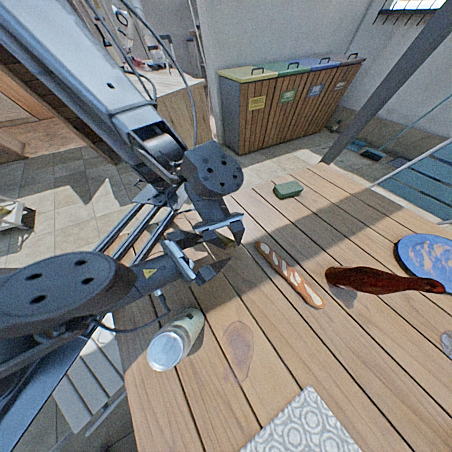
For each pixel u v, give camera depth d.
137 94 0.145
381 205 0.435
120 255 0.355
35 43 0.108
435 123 1.377
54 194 1.504
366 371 0.240
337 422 0.209
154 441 0.206
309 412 0.215
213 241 0.239
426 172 0.552
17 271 0.085
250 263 0.346
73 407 0.408
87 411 0.405
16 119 2.444
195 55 3.086
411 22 1.181
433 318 0.277
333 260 0.345
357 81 1.629
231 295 0.308
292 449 0.197
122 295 0.123
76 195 1.487
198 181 0.139
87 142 1.434
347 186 0.484
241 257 0.355
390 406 0.218
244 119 1.366
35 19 0.104
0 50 1.208
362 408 0.218
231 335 0.270
